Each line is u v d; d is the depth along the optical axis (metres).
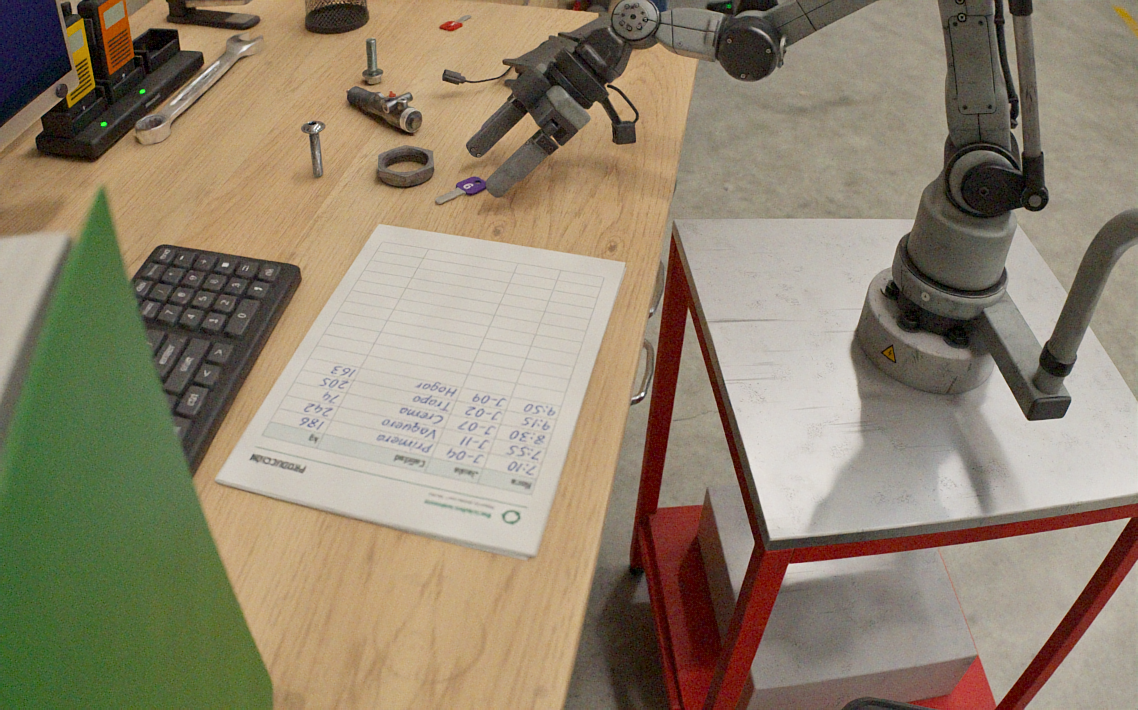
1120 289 2.072
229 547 0.561
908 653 1.063
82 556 0.238
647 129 0.968
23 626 0.189
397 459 0.620
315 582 0.547
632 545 1.414
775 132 2.518
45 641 0.201
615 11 0.800
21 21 0.671
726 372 0.875
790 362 0.888
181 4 1.162
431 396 0.665
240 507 0.586
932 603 1.118
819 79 2.798
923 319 0.856
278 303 0.720
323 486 0.599
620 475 1.601
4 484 0.192
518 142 0.938
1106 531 1.515
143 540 0.298
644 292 0.767
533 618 0.538
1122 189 2.449
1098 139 2.679
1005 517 0.757
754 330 0.921
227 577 0.421
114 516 0.271
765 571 0.761
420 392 0.668
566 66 0.805
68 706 0.206
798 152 2.443
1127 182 2.485
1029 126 0.688
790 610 1.112
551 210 0.849
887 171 2.401
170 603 0.319
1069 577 1.441
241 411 0.649
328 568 0.556
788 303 0.954
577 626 0.535
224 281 0.724
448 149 0.923
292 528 0.576
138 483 0.301
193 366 0.651
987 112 0.729
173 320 0.685
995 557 1.478
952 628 1.089
